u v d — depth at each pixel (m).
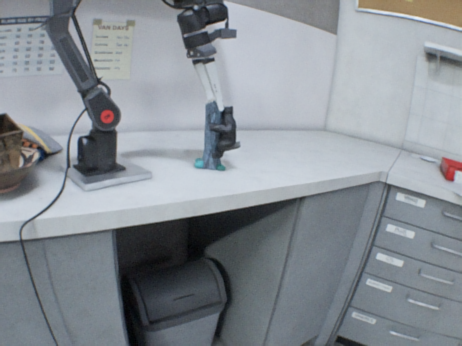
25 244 0.441
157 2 1.001
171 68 1.125
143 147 0.915
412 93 1.400
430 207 0.915
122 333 0.618
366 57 1.503
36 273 0.465
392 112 1.487
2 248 0.414
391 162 1.130
